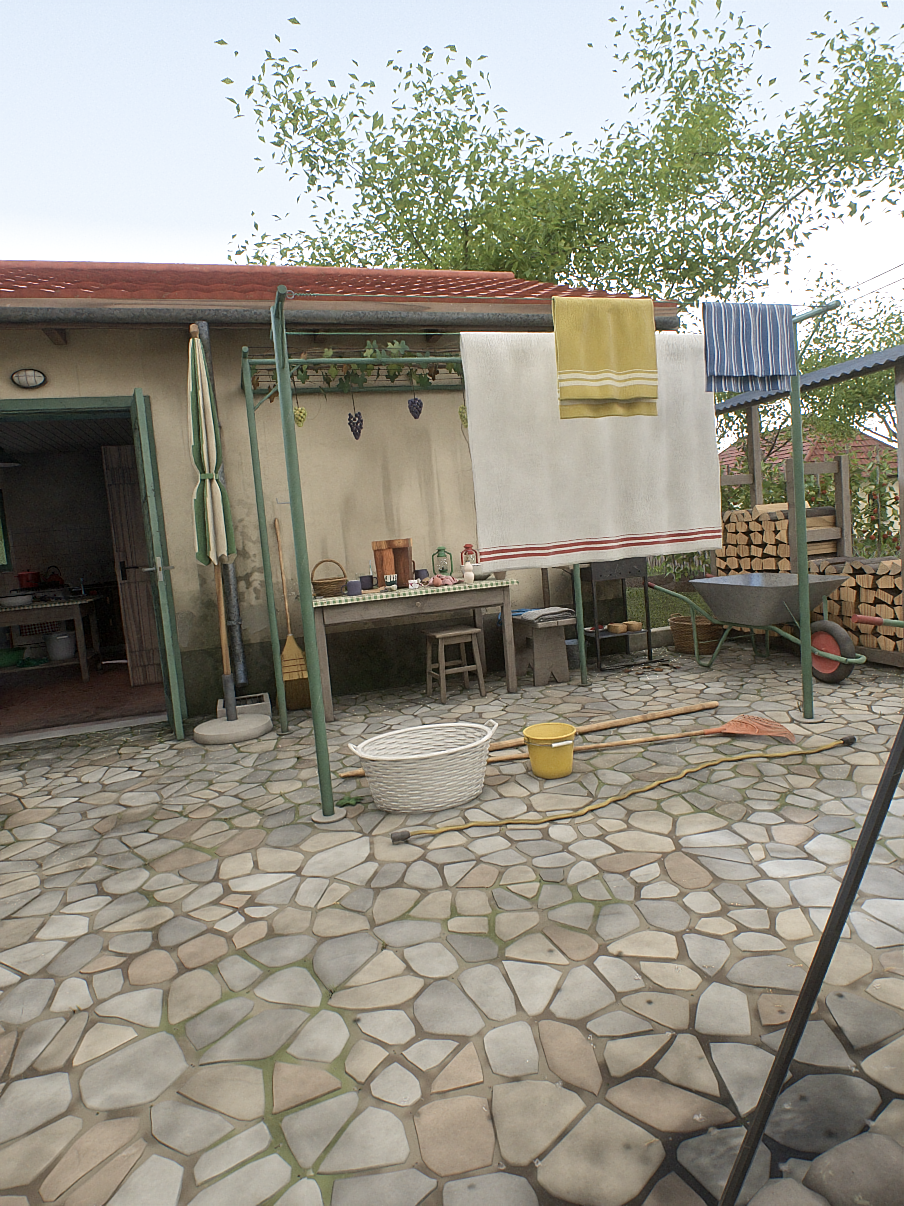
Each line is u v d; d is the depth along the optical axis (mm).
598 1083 1329
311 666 2678
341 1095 1355
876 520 8156
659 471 3322
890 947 1657
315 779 3206
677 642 5404
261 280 5749
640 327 2761
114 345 4369
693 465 3401
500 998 1599
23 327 3849
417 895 2097
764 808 2488
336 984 1700
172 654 4018
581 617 4564
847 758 2896
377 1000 1626
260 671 4755
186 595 4585
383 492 4940
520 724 3817
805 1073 1311
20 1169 1232
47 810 3082
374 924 1963
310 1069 1427
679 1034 1437
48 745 4201
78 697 5654
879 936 1697
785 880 2003
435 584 4340
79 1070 1478
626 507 3319
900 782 2604
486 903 2017
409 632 5057
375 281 6027
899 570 4154
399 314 4385
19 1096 1408
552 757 2934
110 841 2687
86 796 3243
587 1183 1125
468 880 2158
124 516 5810
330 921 1987
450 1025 1523
